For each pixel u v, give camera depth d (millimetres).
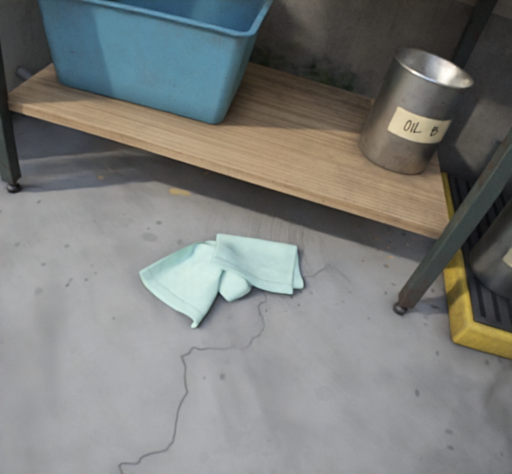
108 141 1129
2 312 729
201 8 945
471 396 797
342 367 790
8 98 795
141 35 745
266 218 1039
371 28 1048
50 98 823
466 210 703
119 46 769
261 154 828
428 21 1003
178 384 706
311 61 1137
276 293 881
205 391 707
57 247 853
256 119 918
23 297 759
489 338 840
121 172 1052
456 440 727
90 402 656
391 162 862
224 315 818
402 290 885
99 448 611
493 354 871
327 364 788
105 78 828
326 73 1148
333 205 787
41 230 875
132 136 787
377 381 783
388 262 1014
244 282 842
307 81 1105
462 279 923
